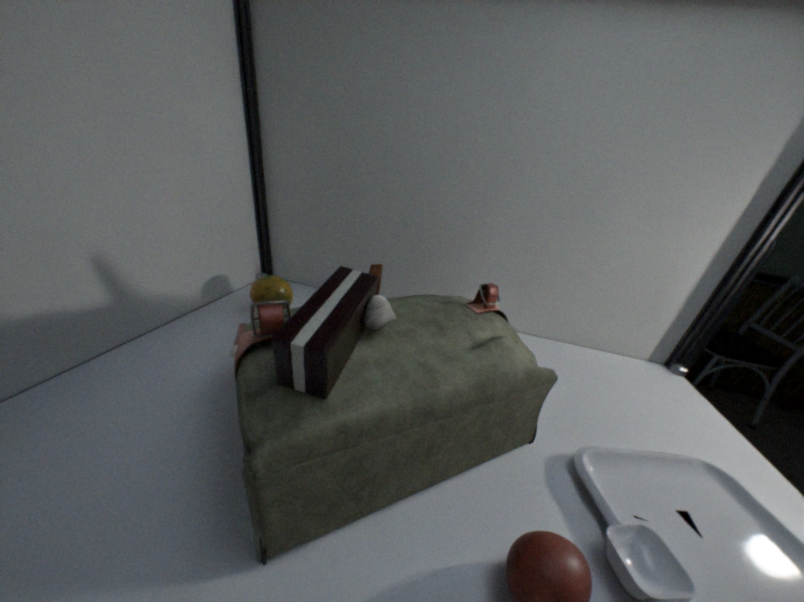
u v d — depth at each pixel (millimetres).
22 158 318
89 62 352
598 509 326
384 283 703
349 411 226
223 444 334
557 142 511
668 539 298
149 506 270
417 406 249
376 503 277
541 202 556
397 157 577
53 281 365
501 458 368
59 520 251
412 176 586
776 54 413
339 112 566
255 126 596
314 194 646
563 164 523
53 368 384
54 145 339
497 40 471
